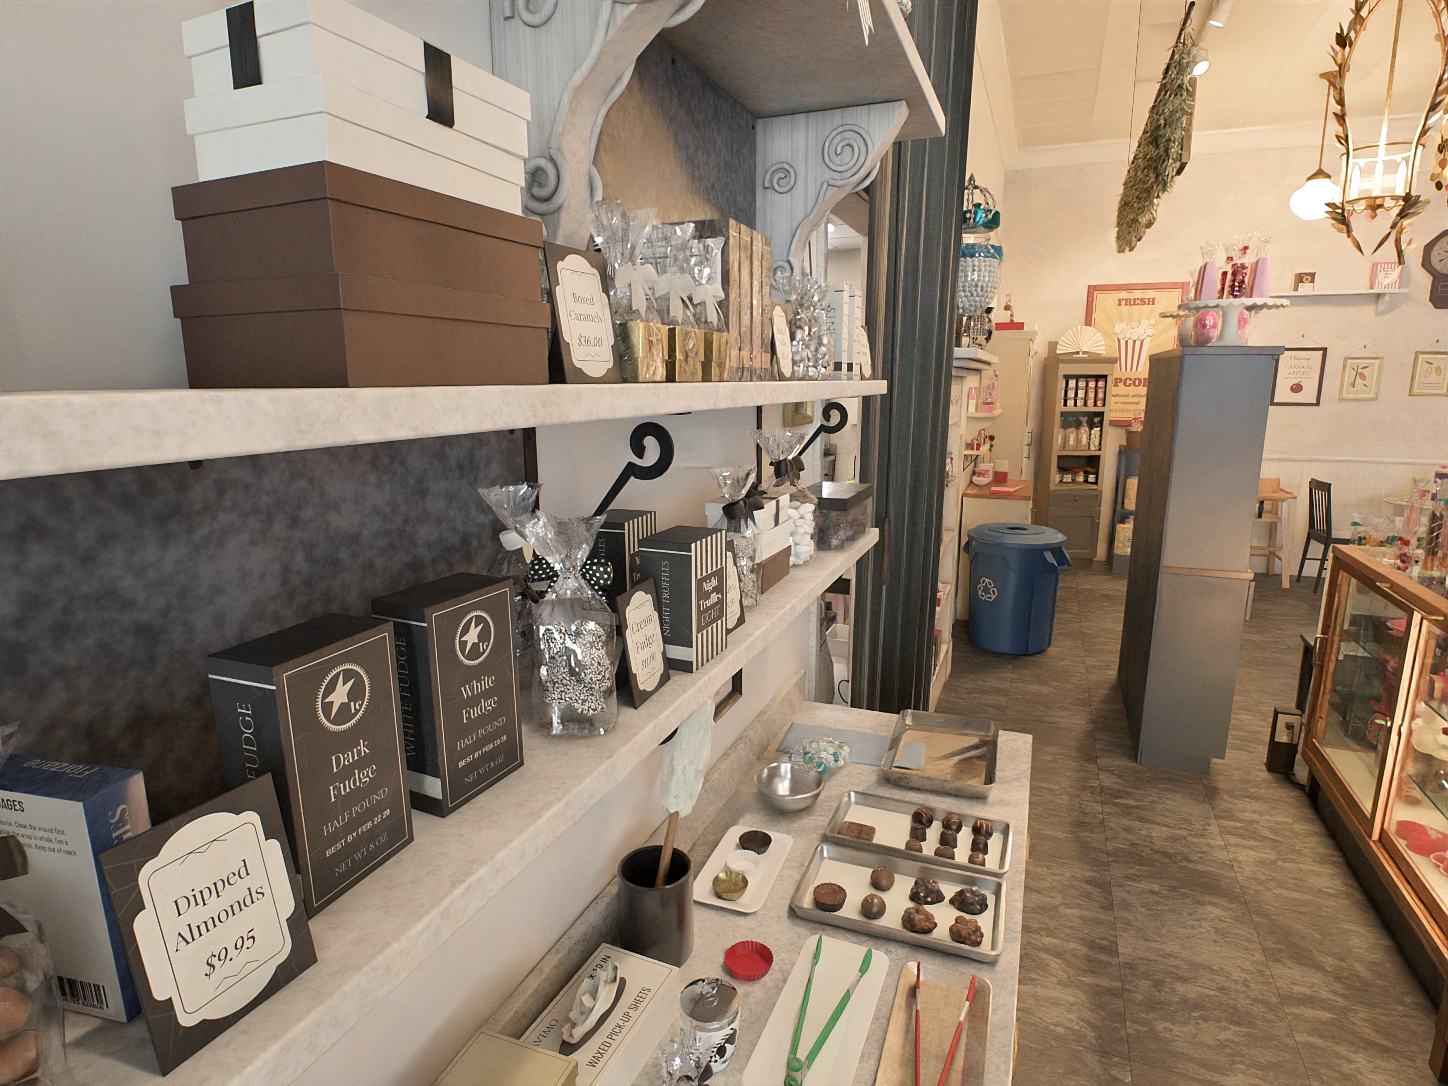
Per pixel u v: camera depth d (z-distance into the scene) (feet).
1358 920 7.915
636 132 3.264
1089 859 9.021
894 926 3.623
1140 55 15.793
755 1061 2.886
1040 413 23.827
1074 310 22.946
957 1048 2.957
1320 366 20.927
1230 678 10.584
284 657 1.355
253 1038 1.154
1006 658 15.570
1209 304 9.701
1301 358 21.056
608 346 2.097
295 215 1.334
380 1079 2.322
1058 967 7.352
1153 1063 6.282
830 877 3.987
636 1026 2.827
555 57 2.356
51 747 1.445
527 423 1.597
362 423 1.210
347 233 1.337
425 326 1.499
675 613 2.601
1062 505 22.724
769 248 3.193
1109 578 21.758
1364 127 19.472
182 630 1.663
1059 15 14.045
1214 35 14.849
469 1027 2.702
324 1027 1.220
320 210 1.309
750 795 4.810
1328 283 20.531
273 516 1.846
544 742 2.122
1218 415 10.062
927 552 9.596
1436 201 19.359
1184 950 7.545
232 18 1.314
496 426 1.508
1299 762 11.245
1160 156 8.171
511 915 2.888
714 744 4.670
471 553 2.509
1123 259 22.225
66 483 1.439
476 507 2.515
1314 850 9.125
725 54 3.615
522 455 2.717
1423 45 15.073
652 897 3.250
